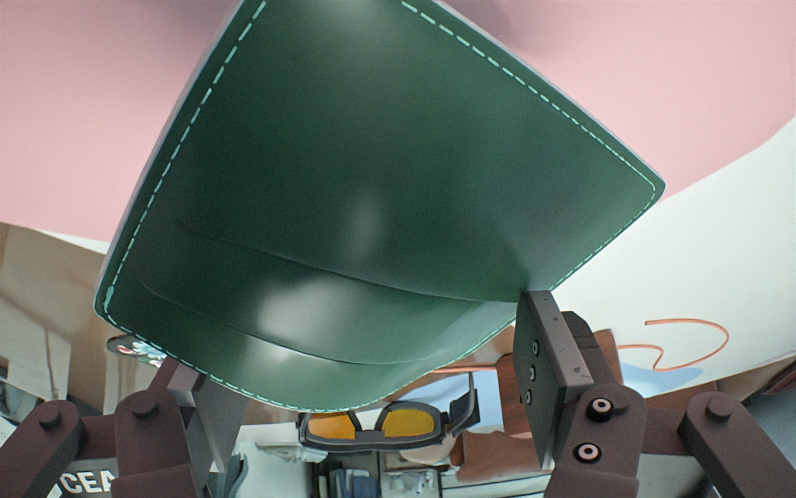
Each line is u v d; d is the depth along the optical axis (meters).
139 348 0.214
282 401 0.098
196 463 0.086
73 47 0.135
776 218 0.262
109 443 0.078
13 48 0.129
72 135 0.169
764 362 0.717
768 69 0.157
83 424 0.078
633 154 0.098
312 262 0.081
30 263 0.250
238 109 0.064
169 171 0.068
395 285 0.089
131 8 0.127
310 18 0.058
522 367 0.116
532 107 0.079
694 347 0.510
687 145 0.198
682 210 0.245
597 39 0.150
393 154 0.075
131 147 0.179
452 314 0.104
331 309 0.088
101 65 0.143
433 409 0.539
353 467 5.014
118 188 0.199
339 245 0.081
